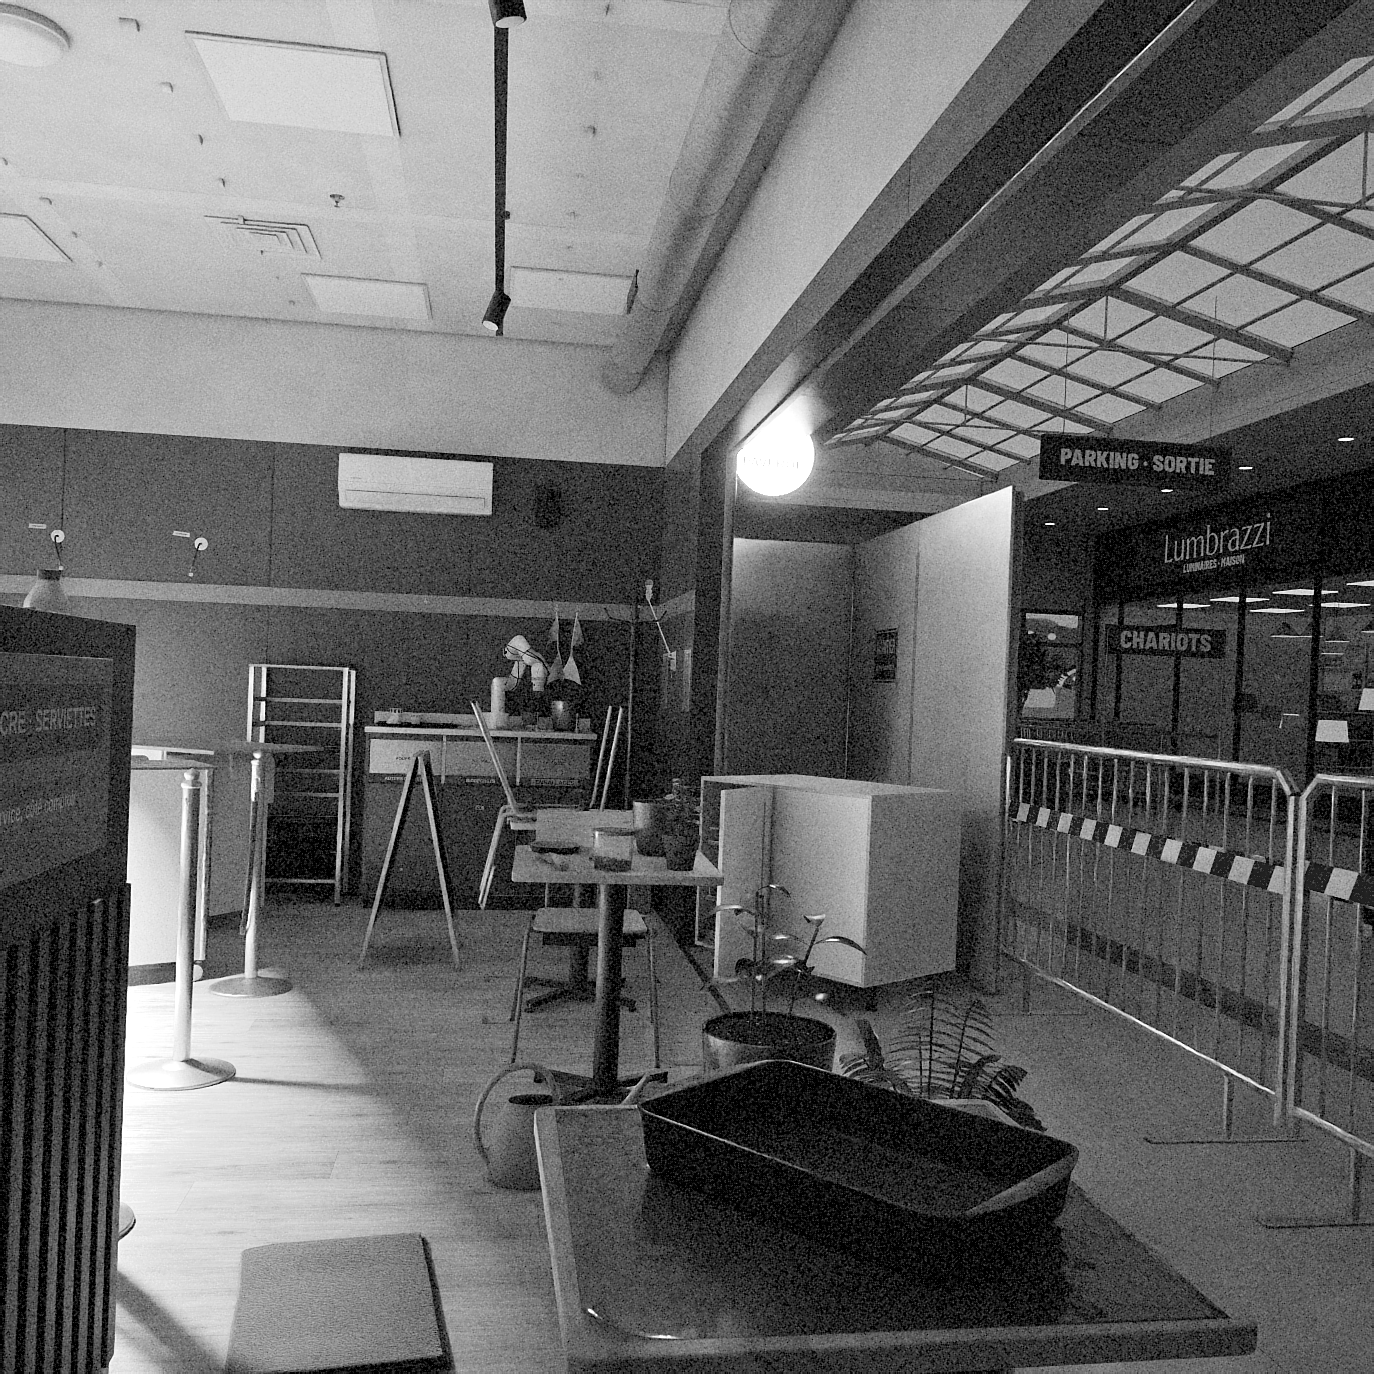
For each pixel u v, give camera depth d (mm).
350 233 5776
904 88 3147
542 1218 2981
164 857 5030
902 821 5118
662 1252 1176
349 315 7089
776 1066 1546
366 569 7323
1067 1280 1151
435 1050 4298
